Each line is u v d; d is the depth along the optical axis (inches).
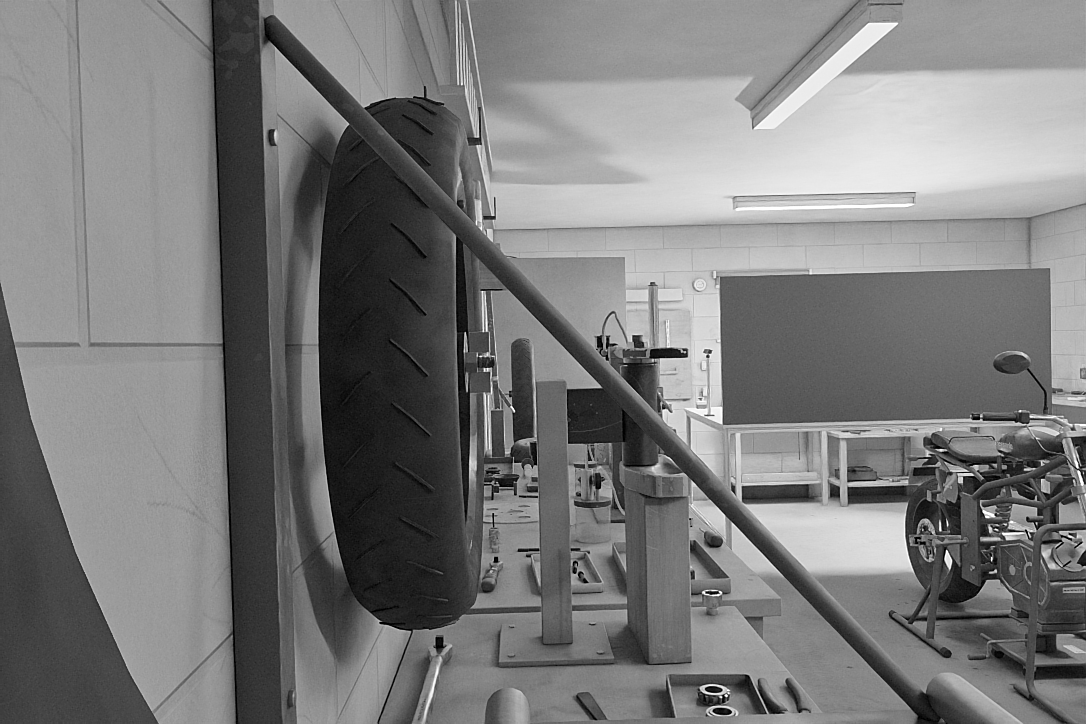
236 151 23.12
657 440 24.05
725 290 193.75
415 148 31.14
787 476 281.83
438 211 23.75
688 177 207.01
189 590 20.50
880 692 132.33
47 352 14.60
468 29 75.72
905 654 147.81
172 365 19.84
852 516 262.21
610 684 49.27
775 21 106.58
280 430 23.97
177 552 19.85
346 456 28.67
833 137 169.37
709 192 228.80
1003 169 207.18
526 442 160.26
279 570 23.52
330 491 29.70
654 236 292.63
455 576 32.09
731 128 160.04
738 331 193.97
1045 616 136.53
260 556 23.37
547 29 107.30
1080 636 154.32
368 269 28.43
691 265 293.13
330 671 34.91
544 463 54.61
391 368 28.01
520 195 225.92
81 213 15.87
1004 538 148.81
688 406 294.18
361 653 41.53
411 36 69.10
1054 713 121.52
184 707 20.02
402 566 30.46
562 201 237.16
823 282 193.77
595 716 44.65
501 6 99.64
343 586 37.83
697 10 102.38
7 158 13.60
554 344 240.91
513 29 107.00
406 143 31.07
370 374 27.95
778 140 170.73
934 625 151.57
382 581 31.07
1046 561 134.76
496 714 22.68
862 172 206.37
